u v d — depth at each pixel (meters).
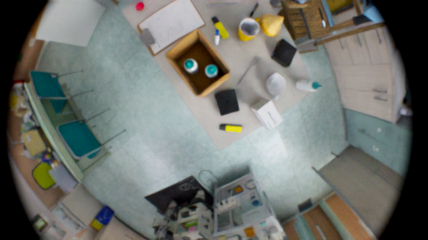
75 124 0.903
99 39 1.123
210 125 0.680
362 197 0.764
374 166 0.852
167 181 1.797
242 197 1.652
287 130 1.478
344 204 1.489
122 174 1.809
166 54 0.432
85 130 1.056
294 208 2.041
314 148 1.562
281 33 0.506
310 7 0.444
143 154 1.648
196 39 0.482
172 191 1.862
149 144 1.590
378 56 0.463
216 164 1.661
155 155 1.644
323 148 1.562
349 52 0.755
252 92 0.616
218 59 0.470
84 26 0.897
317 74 1.222
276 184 1.785
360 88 0.833
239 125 0.676
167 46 0.546
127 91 1.362
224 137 0.701
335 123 1.422
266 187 1.803
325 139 1.510
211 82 0.603
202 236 1.109
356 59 0.716
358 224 1.003
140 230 2.508
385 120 0.638
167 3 0.468
